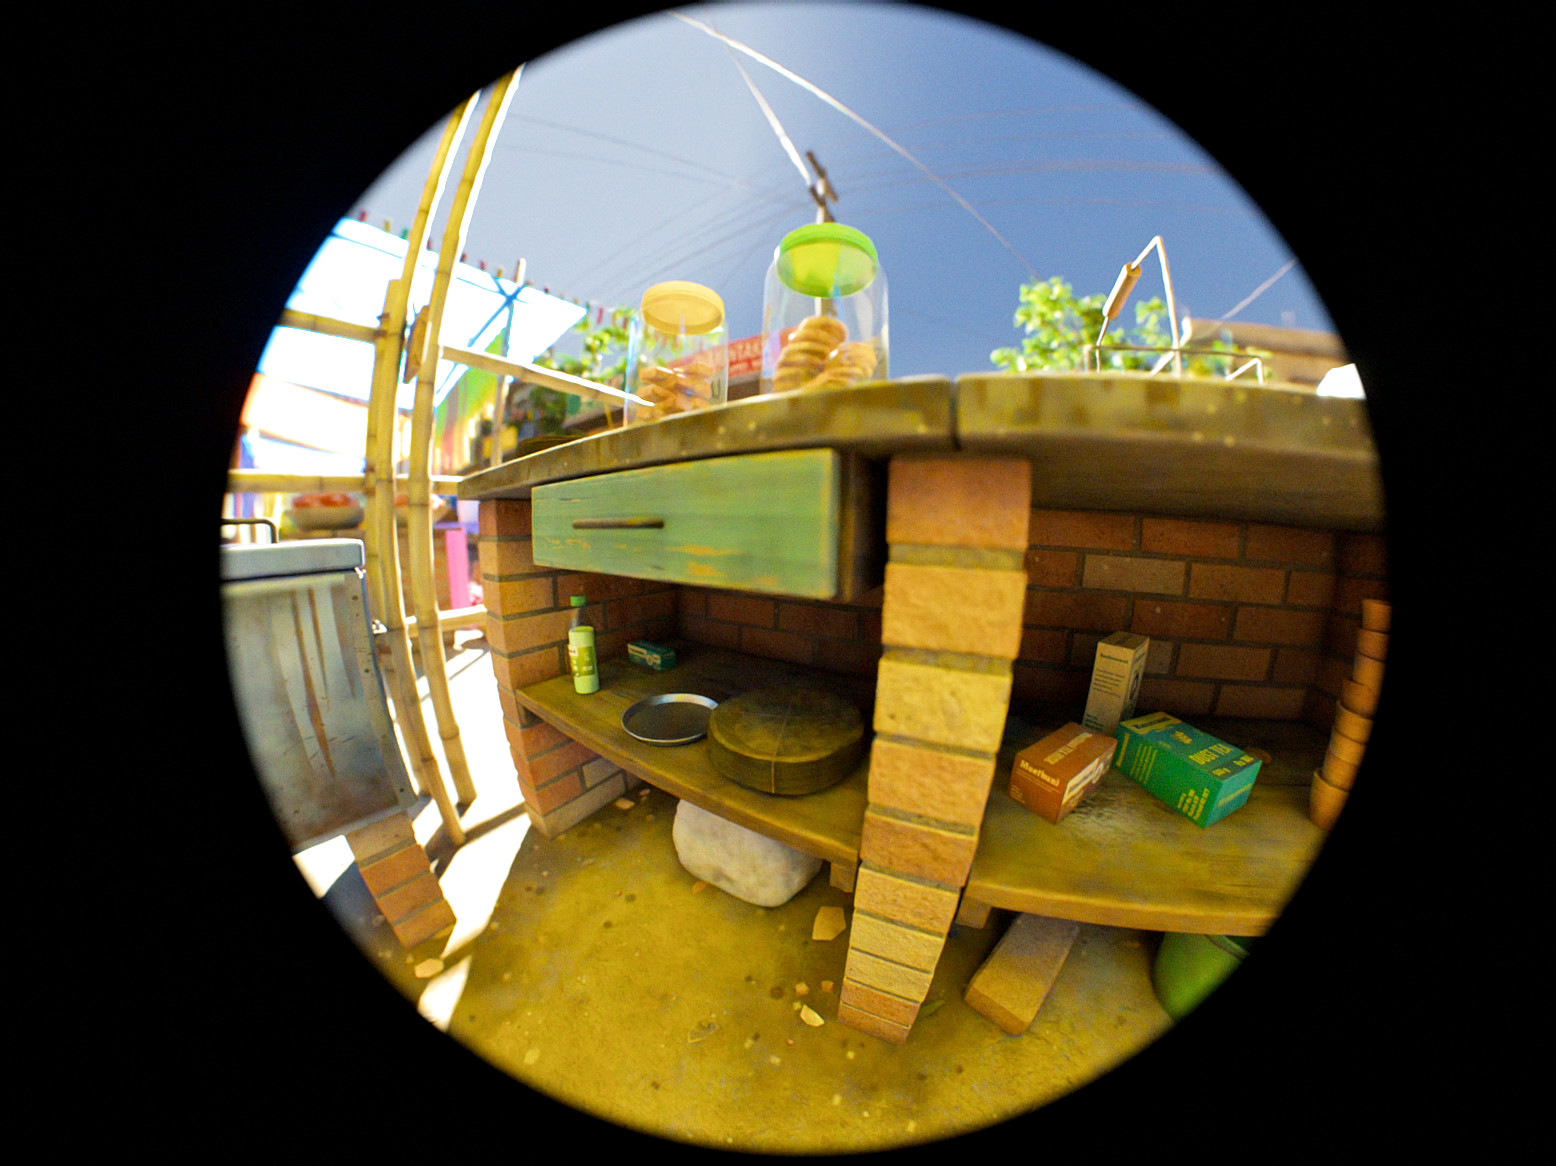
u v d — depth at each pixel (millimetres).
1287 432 133
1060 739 426
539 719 709
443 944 385
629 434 354
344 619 341
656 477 338
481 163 564
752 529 296
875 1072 309
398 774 392
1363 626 213
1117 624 622
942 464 271
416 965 330
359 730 350
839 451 283
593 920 529
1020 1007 340
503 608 635
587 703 636
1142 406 173
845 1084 295
